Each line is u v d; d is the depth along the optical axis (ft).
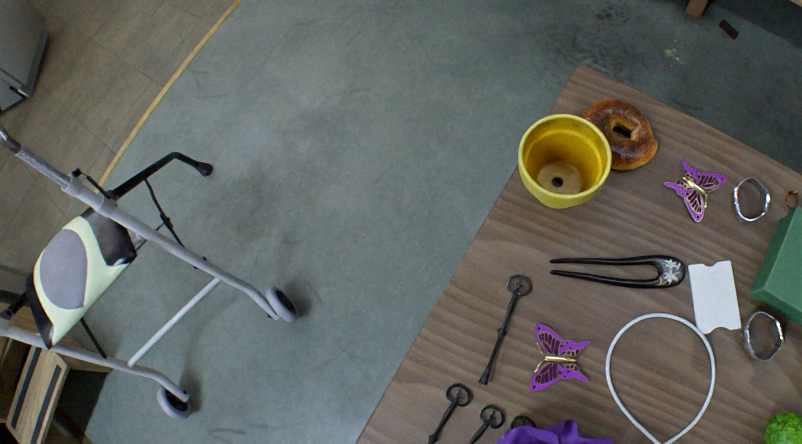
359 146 4.773
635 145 1.952
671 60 5.143
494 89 4.990
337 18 5.339
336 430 3.868
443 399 1.698
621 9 5.378
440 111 4.903
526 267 1.866
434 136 4.808
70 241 2.449
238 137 4.818
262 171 4.683
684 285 1.842
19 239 4.379
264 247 4.416
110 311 4.141
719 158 2.024
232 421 3.847
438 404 1.692
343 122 4.865
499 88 4.995
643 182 1.984
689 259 1.876
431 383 1.718
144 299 4.203
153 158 4.743
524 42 5.196
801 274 1.688
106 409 3.784
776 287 1.672
